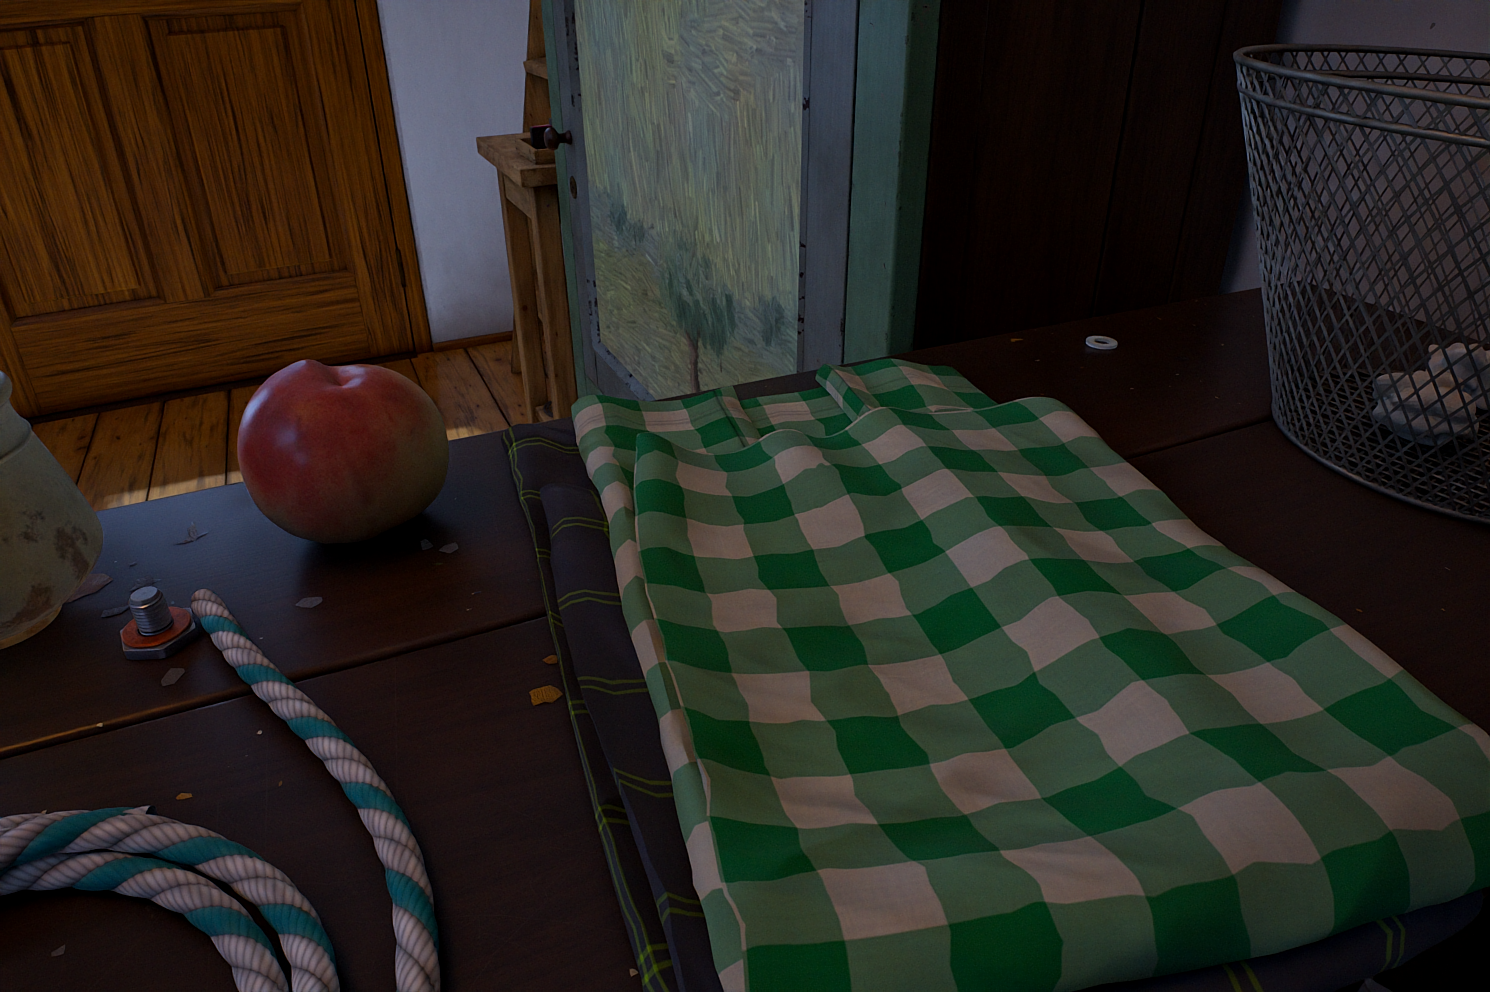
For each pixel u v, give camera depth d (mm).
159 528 417
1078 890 209
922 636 325
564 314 1600
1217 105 714
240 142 2154
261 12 2056
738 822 236
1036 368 573
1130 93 677
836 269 724
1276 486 446
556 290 1574
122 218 2122
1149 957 203
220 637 334
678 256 1047
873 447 429
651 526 368
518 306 1809
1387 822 225
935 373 529
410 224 2396
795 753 274
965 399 498
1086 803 247
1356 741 255
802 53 712
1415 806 230
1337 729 261
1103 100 670
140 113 2033
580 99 1247
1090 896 208
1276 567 387
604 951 238
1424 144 337
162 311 2236
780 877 215
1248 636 300
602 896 253
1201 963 207
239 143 2154
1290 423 484
